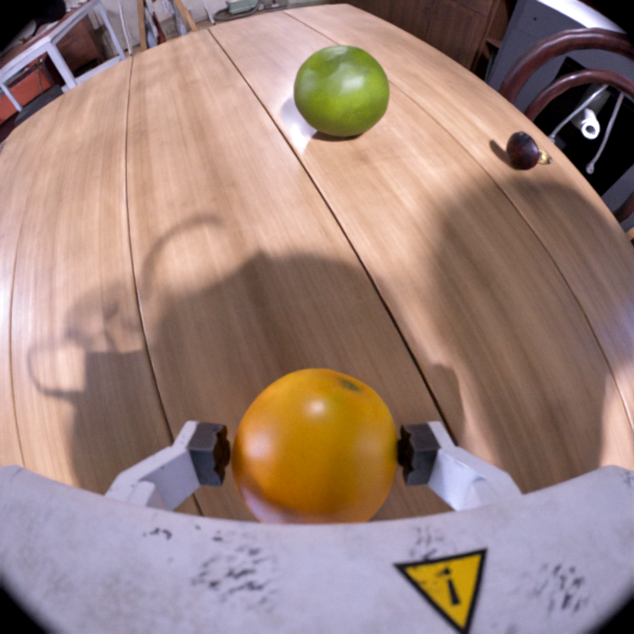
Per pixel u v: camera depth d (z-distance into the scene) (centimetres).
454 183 19.5
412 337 15.7
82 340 15.7
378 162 20.0
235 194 19.1
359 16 33.4
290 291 16.6
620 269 17.4
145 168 20.5
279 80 24.5
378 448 8.4
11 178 22.7
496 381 14.9
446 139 21.2
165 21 174.1
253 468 8.2
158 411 14.5
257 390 14.9
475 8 83.8
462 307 16.3
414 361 15.7
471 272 17.0
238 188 19.2
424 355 15.4
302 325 16.0
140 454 13.6
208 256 17.5
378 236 17.8
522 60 26.8
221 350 15.6
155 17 103.9
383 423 9.1
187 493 8.3
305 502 7.5
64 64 62.9
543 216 18.8
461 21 96.3
